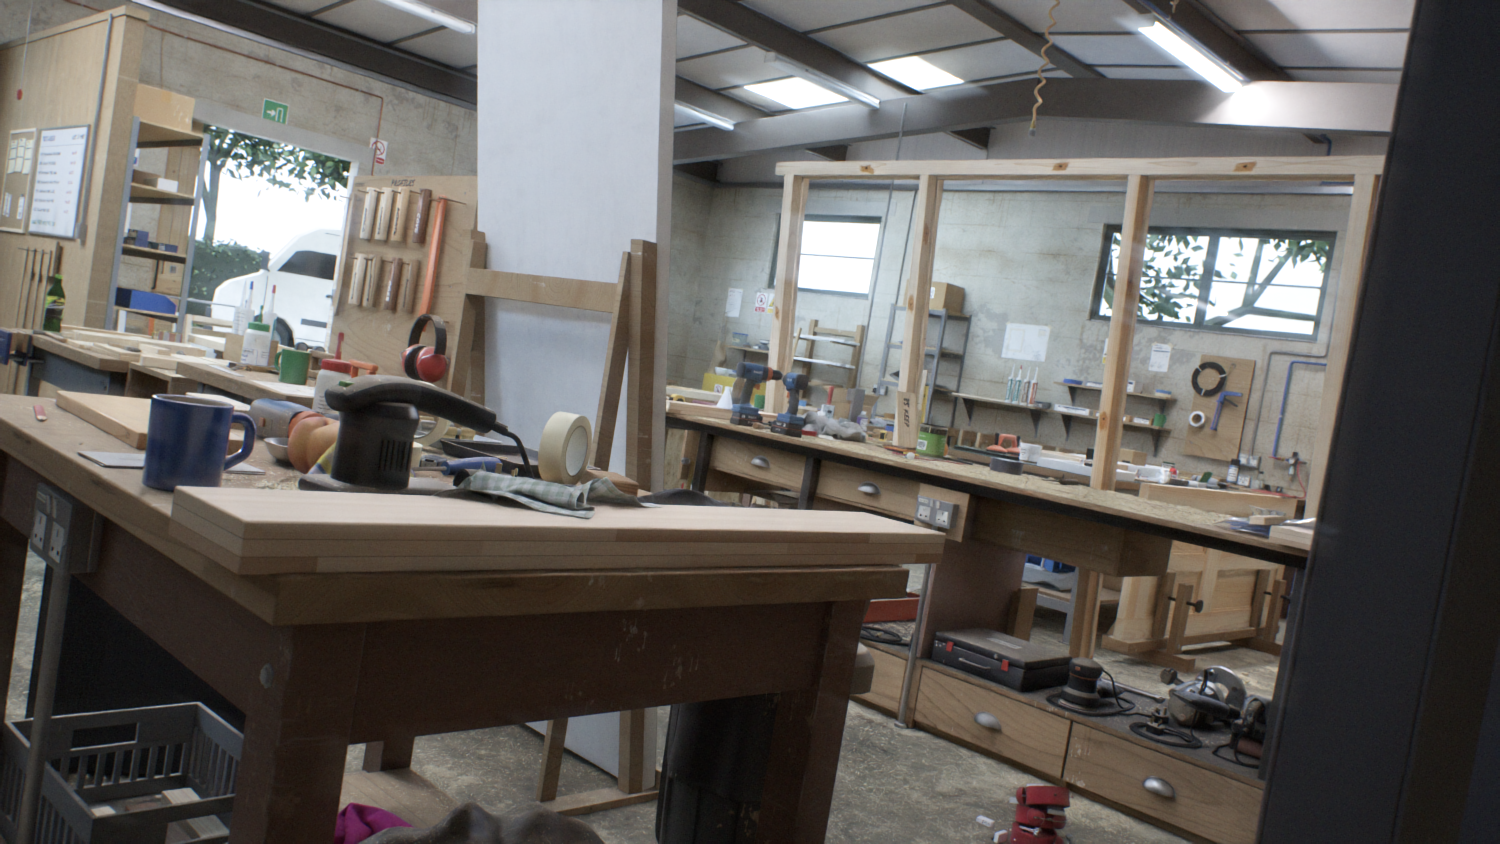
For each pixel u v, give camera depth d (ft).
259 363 13.538
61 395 5.757
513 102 9.933
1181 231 29.606
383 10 29.425
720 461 15.552
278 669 3.286
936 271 34.558
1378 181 12.062
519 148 9.932
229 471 4.625
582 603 3.808
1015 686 12.121
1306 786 2.069
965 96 28.104
